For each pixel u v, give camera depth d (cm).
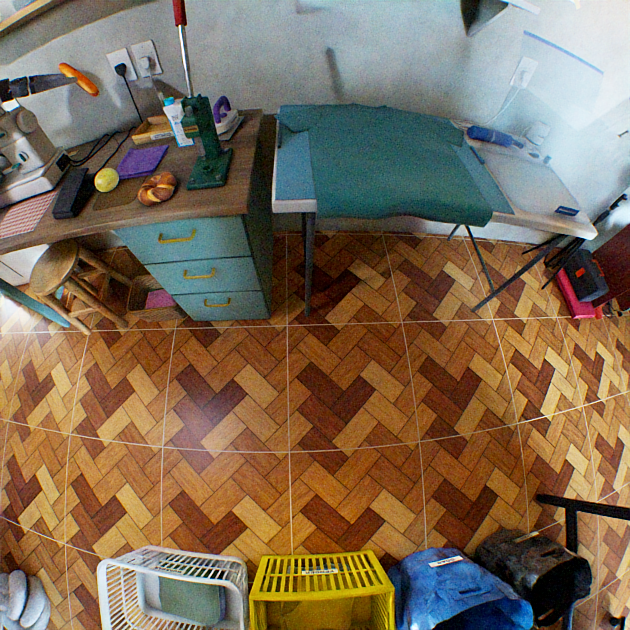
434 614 45.9
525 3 29.0
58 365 114.7
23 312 128.3
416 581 63.4
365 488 95.6
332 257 140.4
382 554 83.8
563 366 113.8
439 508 90.5
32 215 59.0
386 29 53.7
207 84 69.7
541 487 89.5
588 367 112.8
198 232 63.7
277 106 80.4
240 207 55.5
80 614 63.6
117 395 109.8
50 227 55.9
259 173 86.9
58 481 90.6
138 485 93.8
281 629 68.4
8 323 125.0
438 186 59.1
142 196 53.7
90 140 79.5
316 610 67.5
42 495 86.5
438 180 60.4
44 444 97.2
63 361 115.7
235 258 75.5
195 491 94.4
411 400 110.0
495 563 66.8
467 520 87.3
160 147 67.1
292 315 126.6
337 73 68.9
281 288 132.6
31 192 60.4
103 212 56.5
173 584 69.7
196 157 64.2
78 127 72.6
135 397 109.7
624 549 65.8
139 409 107.6
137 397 109.8
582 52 41.5
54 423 102.1
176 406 108.8
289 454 101.6
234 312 110.9
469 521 87.0
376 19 51.1
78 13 36.7
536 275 138.7
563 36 39.8
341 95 76.6
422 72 65.7
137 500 91.1
